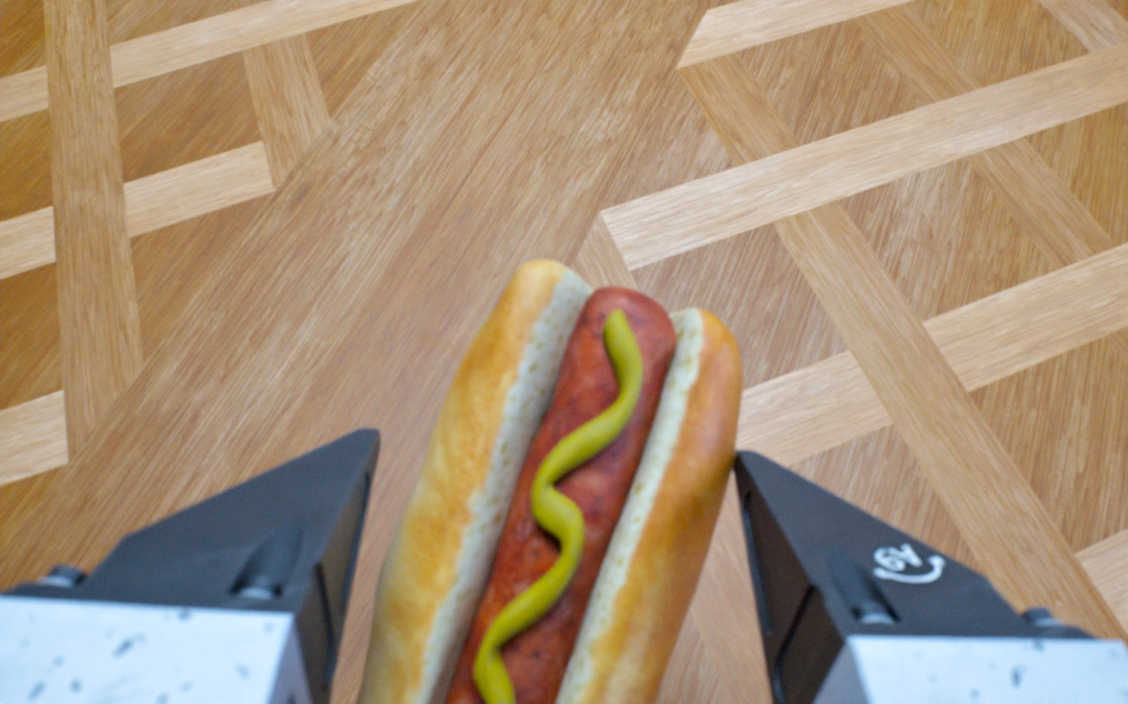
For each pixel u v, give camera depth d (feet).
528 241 1.290
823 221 1.294
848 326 1.199
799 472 1.092
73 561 1.056
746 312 1.216
